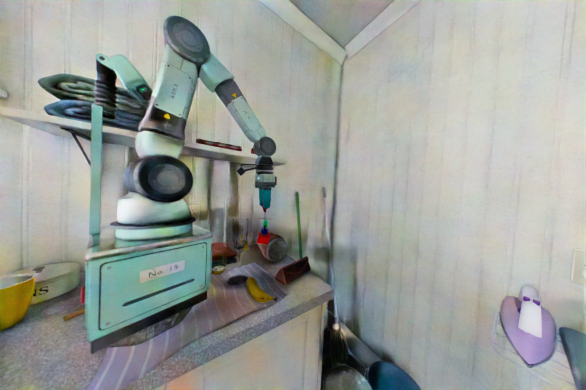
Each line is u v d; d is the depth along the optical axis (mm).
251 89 976
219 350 371
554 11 575
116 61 374
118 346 342
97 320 280
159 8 718
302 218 1263
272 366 514
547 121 580
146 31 698
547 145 579
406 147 968
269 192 597
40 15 546
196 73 419
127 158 685
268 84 1038
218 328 402
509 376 632
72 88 488
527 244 607
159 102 372
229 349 385
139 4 681
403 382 899
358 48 1274
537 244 590
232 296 524
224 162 909
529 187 607
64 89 473
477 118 726
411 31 965
